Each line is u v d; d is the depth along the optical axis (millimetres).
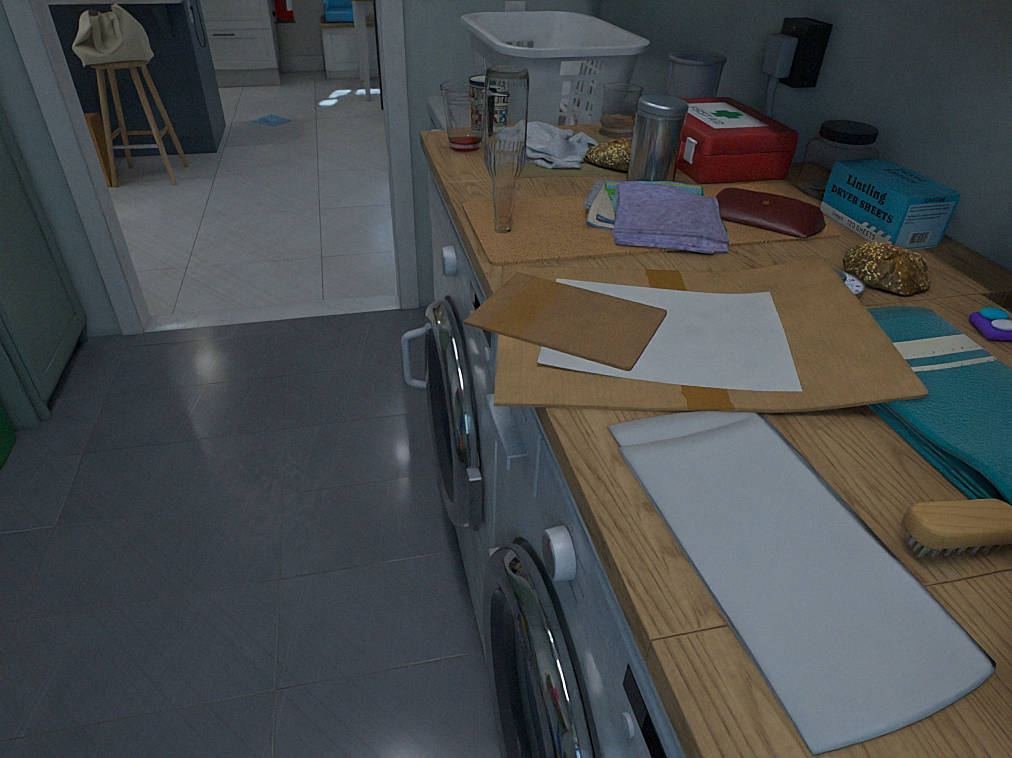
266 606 1646
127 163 4187
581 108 1683
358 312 2783
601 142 1415
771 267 924
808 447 649
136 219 3502
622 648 572
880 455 642
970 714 440
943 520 522
